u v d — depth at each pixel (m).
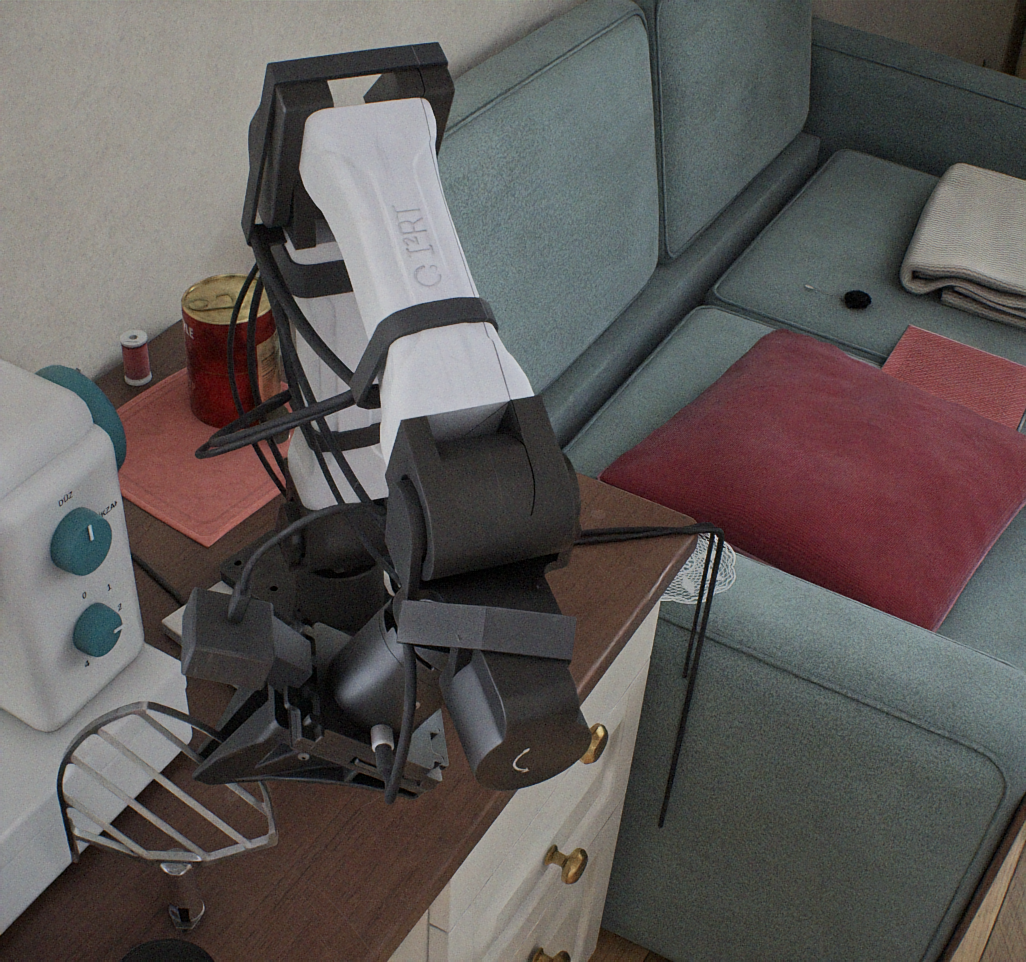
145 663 0.906
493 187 1.547
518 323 1.661
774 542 1.488
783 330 1.817
